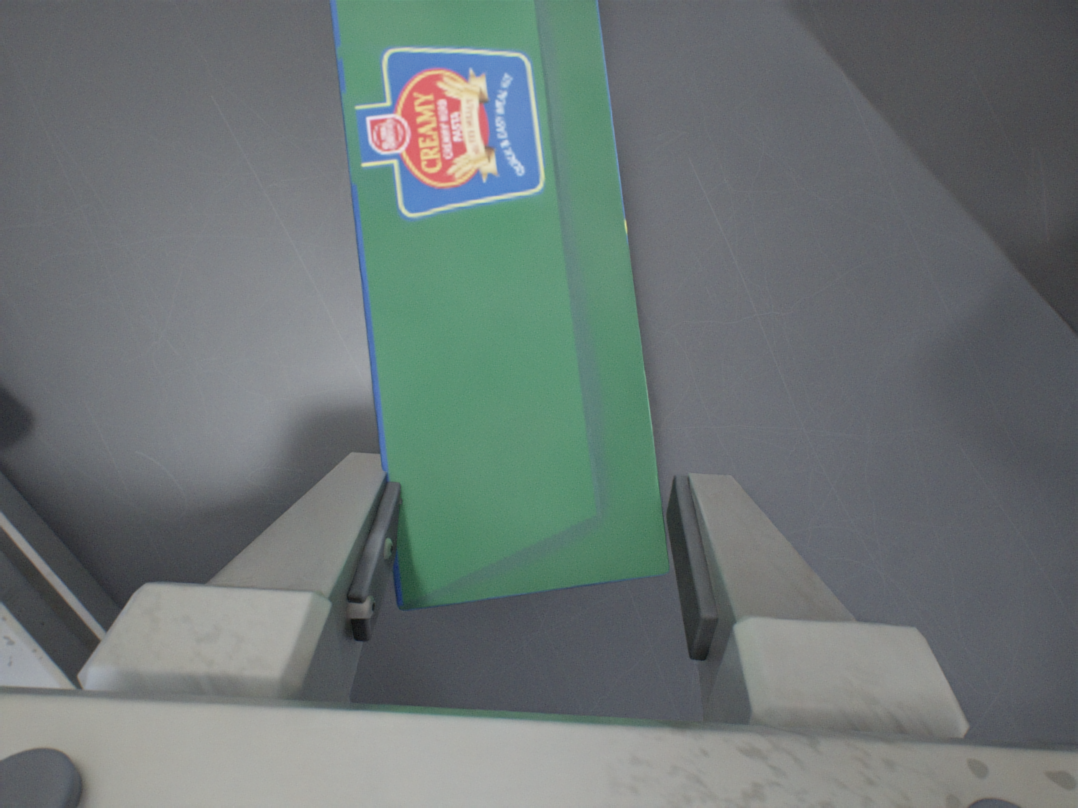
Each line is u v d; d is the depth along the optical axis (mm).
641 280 227
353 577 76
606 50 230
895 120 237
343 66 92
